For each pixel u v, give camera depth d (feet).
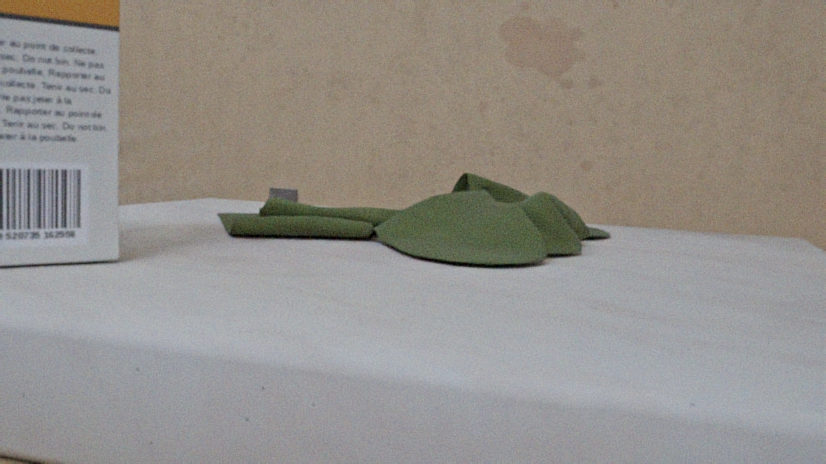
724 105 2.175
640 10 2.223
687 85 2.200
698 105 2.196
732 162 2.180
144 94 2.761
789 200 2.143
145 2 2.730
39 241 1.033
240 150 2.660
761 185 2.161
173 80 2.720
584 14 2.272
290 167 2.606
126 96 2.785
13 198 1.010
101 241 1.080
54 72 1.021
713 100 2.182
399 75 2.462
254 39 2.610
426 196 2.466
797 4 2.098
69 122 1.039
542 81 2.325
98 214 1.075
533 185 2.358
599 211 2.304
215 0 2.644
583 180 2.311
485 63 2.374
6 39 0.986
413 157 2.469
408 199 2.486
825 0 2.077
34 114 1.012
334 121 2.544
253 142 2.642
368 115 2.505
